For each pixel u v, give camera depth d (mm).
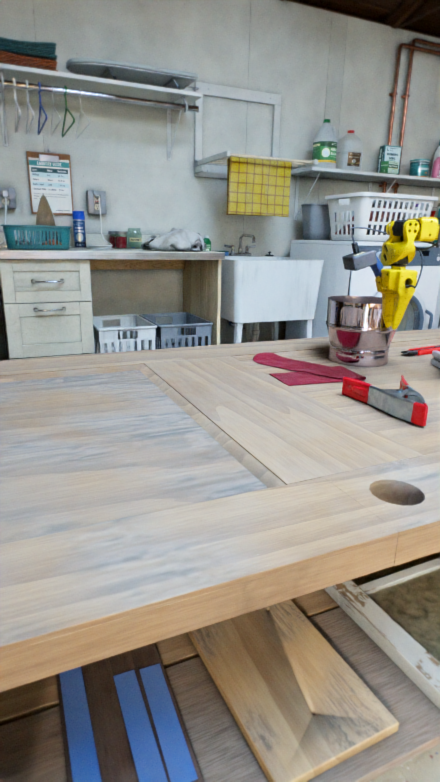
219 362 993
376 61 3314
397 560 439
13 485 513
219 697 806
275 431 645
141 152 2861
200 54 2846
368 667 869
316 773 688
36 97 2574
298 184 3324
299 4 2999
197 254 2537
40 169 2660
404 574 1069
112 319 3061
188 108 2621
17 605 334
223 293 2840
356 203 2775
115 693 805
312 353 1126
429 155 3706
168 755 709
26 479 526
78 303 2390
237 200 2780
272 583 382
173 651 893
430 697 808
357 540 415
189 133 2943
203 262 2826
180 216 3058
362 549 415
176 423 692
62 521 451
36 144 2633
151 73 2520
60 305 2358
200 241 2601
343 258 840
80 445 613
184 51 2806
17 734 739
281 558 390
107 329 2494
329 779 688
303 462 558
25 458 575
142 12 2666
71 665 326
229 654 868
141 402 776
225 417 691
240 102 3016
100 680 827
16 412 721
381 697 813
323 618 979
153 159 2899
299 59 3093
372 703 782
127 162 2845
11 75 2343
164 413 729
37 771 689
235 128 3048
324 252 2974
